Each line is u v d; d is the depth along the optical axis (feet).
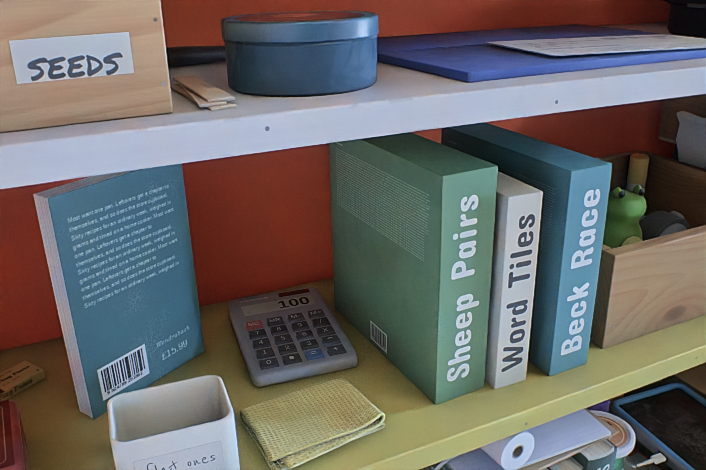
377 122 1.331
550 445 2.206
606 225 2.437
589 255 1.875
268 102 1.331
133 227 1.815
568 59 1.664
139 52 1.188
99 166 1.130
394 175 1.822
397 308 1.957
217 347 2.171
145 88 1.213
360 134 1.324
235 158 2.312
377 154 1.887
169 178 1.888
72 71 1.150
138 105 1.218
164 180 1.874
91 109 1.185
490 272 1.790
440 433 1.751
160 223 1.893
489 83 1.488
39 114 1.151
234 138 1.216
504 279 1.792
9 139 1.093
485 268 1.776
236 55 1.399
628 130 3.083
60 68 1.140
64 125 1.177
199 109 1.282
